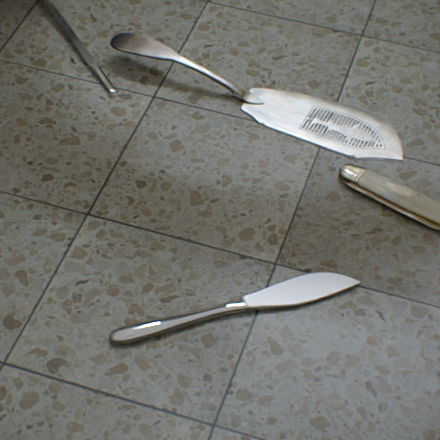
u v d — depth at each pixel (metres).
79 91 1.027
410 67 1.071
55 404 0.787
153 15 1.113
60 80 1.037
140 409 0.787
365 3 1.142
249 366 0.817
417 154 0.985
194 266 0.883
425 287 0.877
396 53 1.086
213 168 0.962
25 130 0.987
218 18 1.114
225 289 0.867
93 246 0.893
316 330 0.842
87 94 1.024
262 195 0.941
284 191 0.946
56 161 0.960
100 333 0.832
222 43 1.086
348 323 0.848
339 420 0.787
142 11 1.117
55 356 0.816
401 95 1.041
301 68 1.063
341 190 0.949
